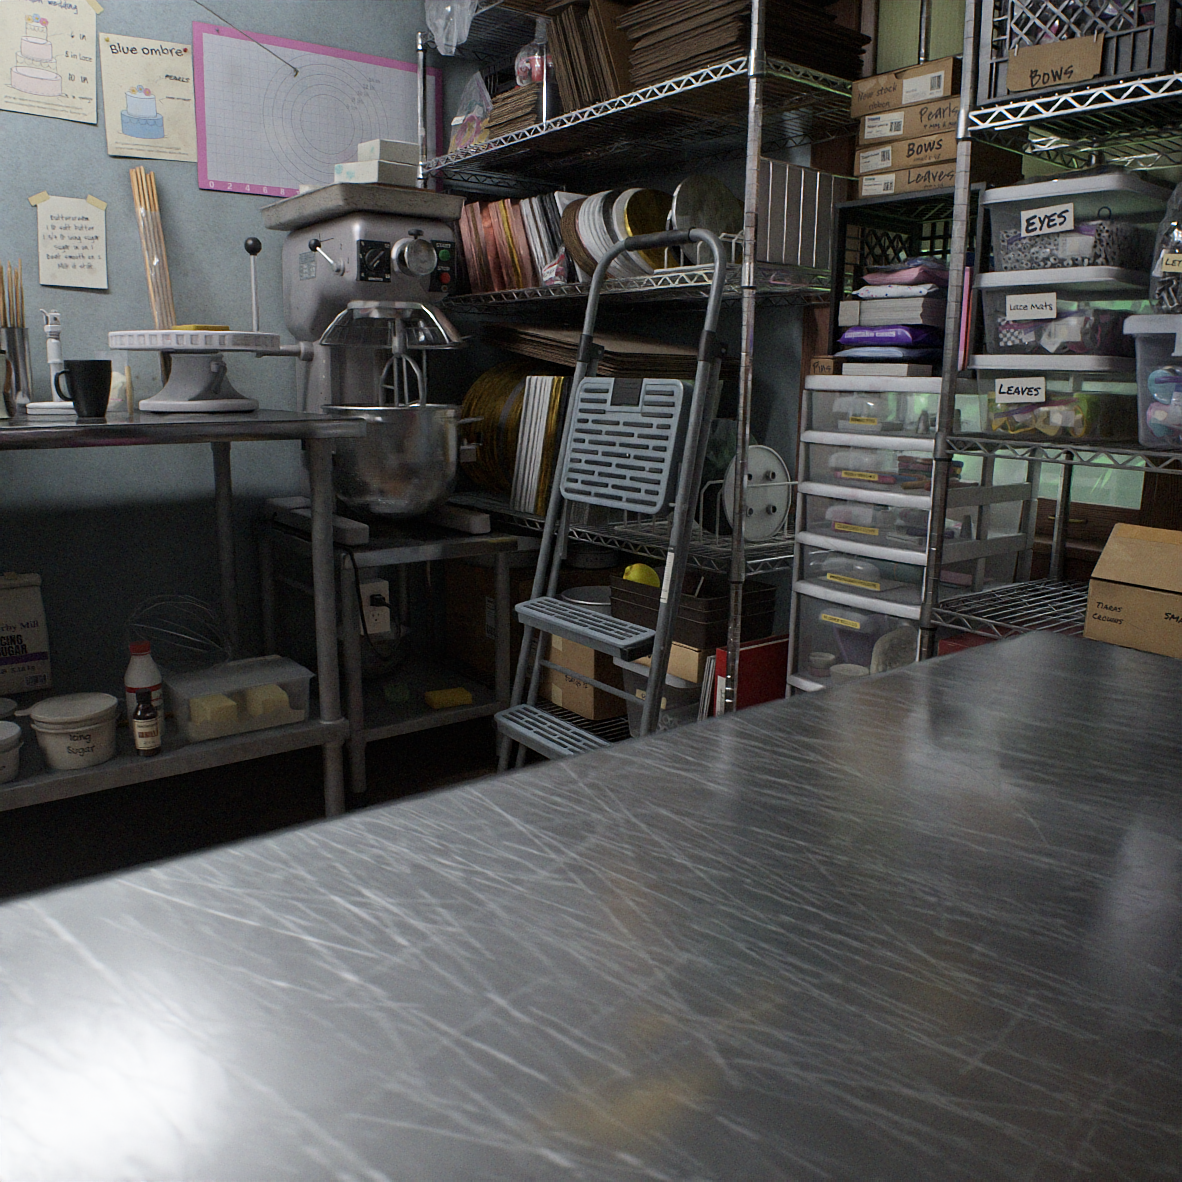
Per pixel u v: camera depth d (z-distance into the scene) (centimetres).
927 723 35.5
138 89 232.2
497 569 247.4
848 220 191.9
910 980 20.1
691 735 34.1
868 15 220.9
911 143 176.9
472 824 27.1
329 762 208.0
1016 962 20.7
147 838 217.3
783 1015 19.0
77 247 231.0
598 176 290.0
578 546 297.7
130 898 22.7
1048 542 199.1
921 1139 15.7
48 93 220.9
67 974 19.7
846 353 190.4
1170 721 35.9
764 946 21.4
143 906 22.4
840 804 28.7
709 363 187.4
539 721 215.6
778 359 252.6
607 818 27.6
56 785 174.3
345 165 228.1
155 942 21.0
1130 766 31.6
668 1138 15.8
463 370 300.5
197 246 247.8
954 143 169.8
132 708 192.1
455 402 300.8
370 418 226.2
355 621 223.8
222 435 177.9
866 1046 18.1
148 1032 18.0
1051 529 207.7
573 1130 15.9
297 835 26.2
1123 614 143.9
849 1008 19.2
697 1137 15.8
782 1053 17.9
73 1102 16.1
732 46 181.7
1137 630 142.5
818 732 34.5
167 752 187.9
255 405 219.9
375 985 19.7
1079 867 24.9
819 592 194.3
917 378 171.4
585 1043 18.1
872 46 223.5
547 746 204.5
